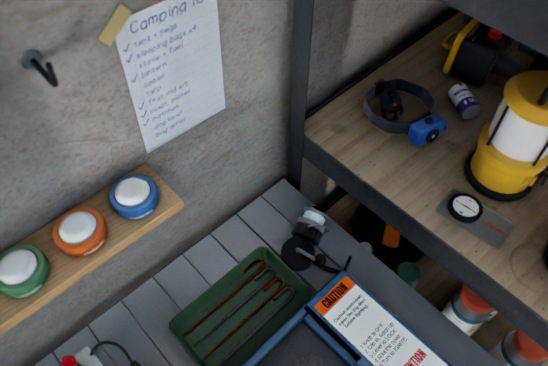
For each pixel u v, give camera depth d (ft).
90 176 2.019
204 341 2.417
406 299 2.544
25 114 1.636
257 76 2.395
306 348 2.168
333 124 2.744
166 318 2.506
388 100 2.691
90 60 1.685
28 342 2.411
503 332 3.309
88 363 2.364
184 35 1.907
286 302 2.512
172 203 2.055
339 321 2.165
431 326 2.455
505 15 1.425
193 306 2.466
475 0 1.472
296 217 2.860
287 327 2.191
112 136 1.969
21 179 1.787
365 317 2.174
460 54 2.804
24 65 1.520
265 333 2.435
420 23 3.303
